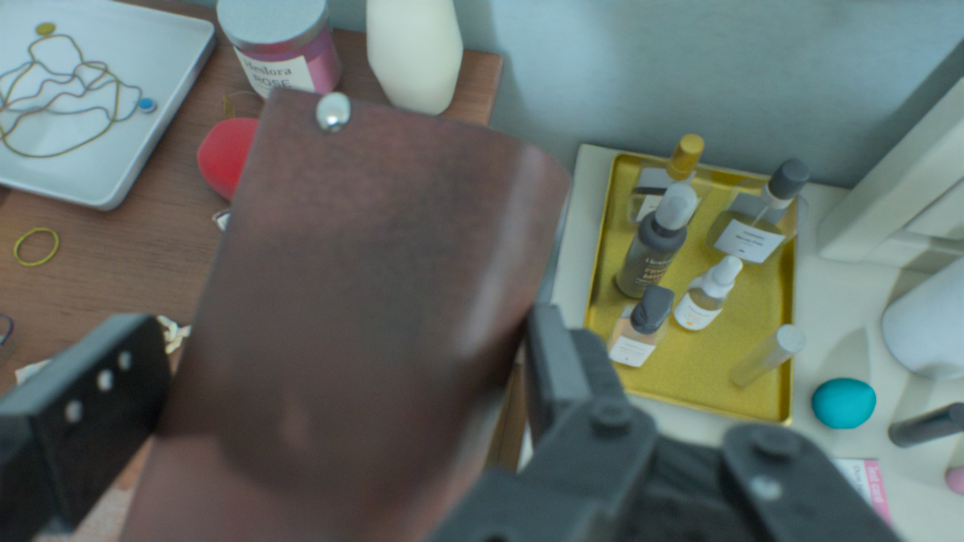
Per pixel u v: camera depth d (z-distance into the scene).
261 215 0.116
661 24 0.498
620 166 0.604
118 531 0.382
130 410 0.113
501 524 0.058
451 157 0.103
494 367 0.109
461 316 0.101
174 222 0.475
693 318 0.512
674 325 0.537
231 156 0.449
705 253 0.566
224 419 0.112
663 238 0.461
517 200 0.103
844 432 0.501
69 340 0.435
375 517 0.100
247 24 0.453
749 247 0.531
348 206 0.109
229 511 0.109
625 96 0.576
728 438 0.077
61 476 0.094
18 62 0.539
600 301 0.547
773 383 0.514
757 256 0.538
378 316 0.104
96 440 0.103
